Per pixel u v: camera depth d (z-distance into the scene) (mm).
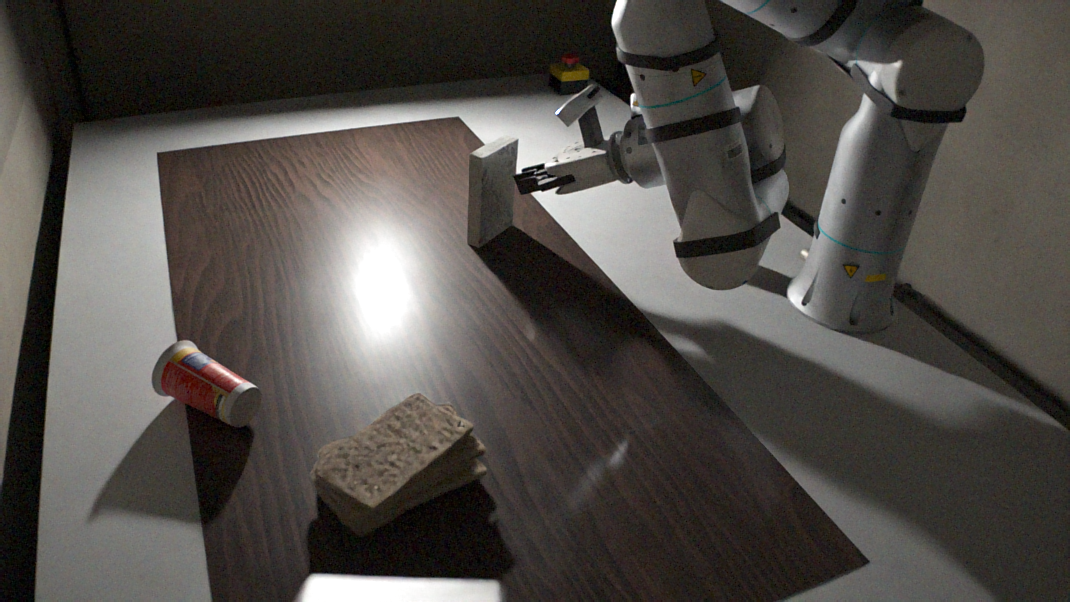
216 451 872
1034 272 1417
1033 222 1400
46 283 1295
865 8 978
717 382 1020
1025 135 1382
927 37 901
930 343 1115
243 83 2218
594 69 2632
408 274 1188
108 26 2000
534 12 2445
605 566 776
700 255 958
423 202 1377
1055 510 860
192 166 1451
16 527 880
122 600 710
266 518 800
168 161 1465
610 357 1049
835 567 786
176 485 829
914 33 916
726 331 1113
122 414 911
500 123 1692
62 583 719
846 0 938
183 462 856
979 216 1506
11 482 897
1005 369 1079
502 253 1251
